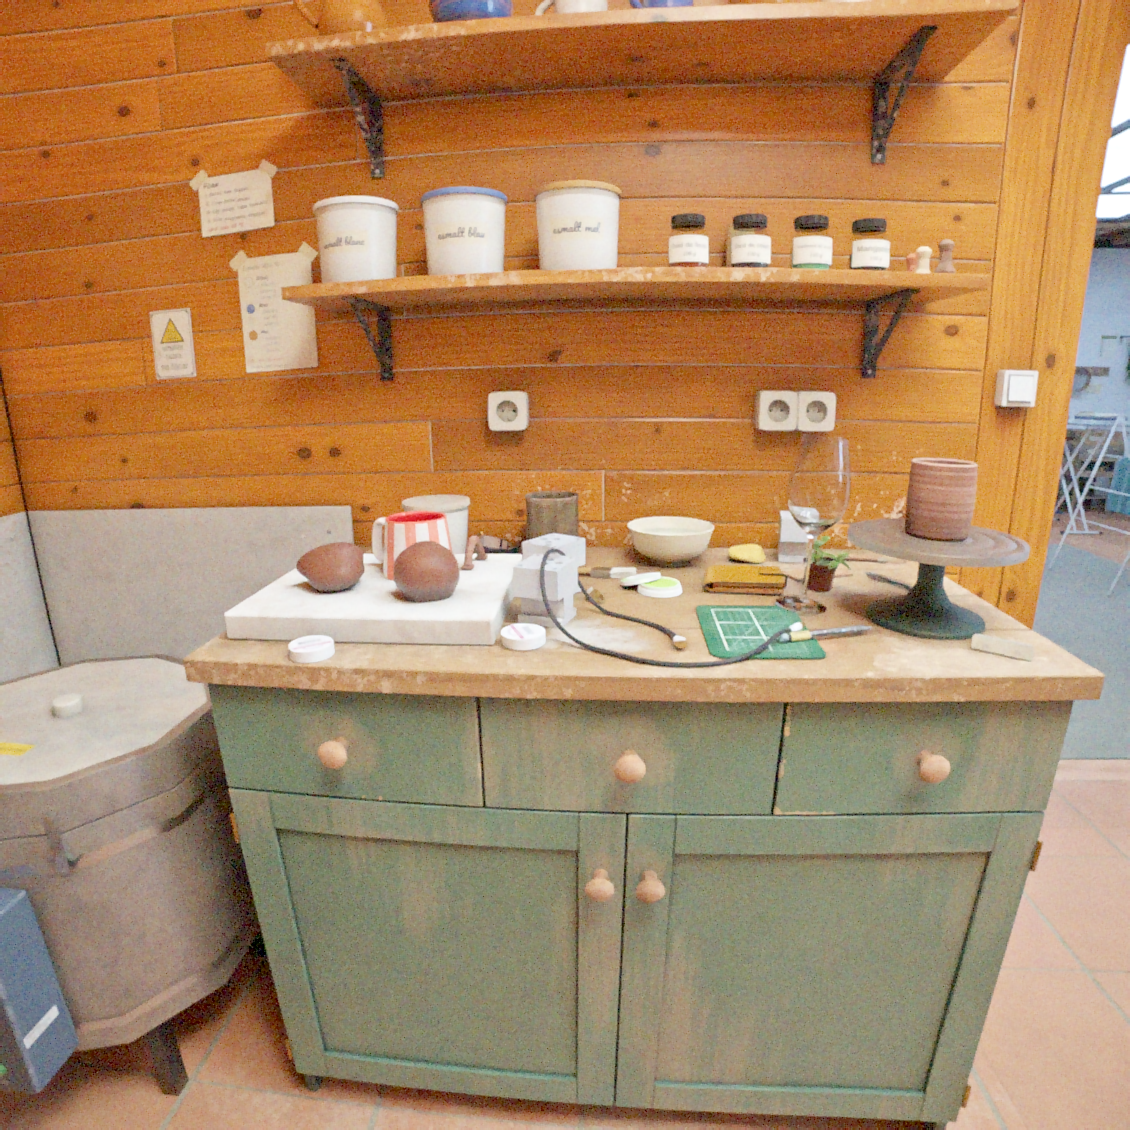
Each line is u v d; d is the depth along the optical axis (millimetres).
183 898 930
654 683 692
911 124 993
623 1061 871
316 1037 922
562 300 1131
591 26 840
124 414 1265
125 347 1228
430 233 983
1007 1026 1053
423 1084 926
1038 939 1226
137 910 879
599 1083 889
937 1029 814
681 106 1024
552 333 1148
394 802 787
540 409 1185
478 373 1179
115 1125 930
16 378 1268
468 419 1205
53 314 1223
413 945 855
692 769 732
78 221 1169
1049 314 1141
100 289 1201
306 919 863
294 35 1048
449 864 809
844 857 753
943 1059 820
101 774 821
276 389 1222
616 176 1066
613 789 749
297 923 868
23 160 1147
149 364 1232
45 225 1177
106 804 830
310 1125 936
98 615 1373
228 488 1284
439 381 1189
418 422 1214
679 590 952
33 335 1239
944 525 751
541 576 795
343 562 861
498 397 1147
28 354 1251
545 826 772
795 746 713
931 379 1099
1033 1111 921
